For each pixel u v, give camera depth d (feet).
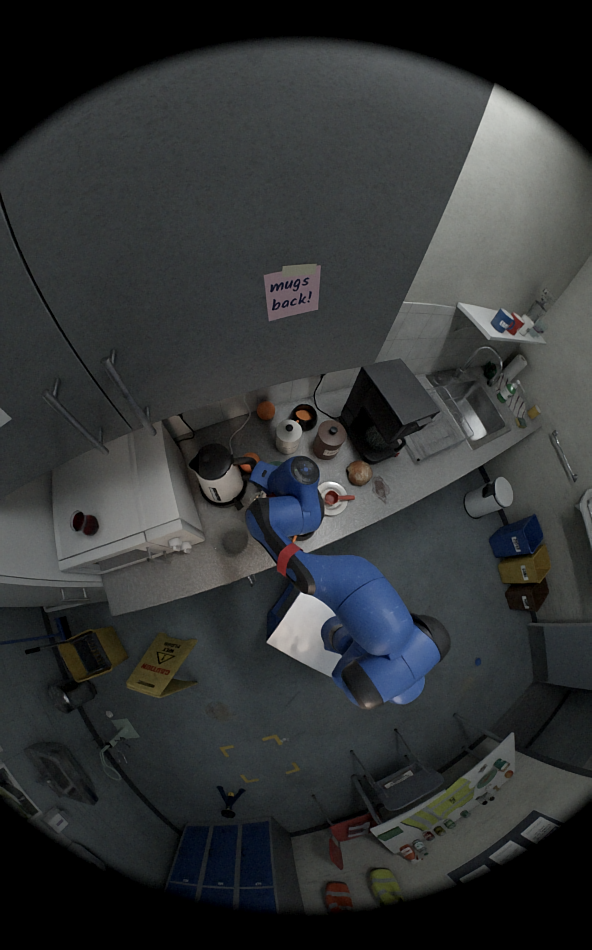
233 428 3.332
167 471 2.117
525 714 3.900
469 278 2.140
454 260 1.848
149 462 2.125
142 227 0.412
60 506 1.836
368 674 1.051
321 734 4.072
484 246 1.609
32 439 0.840
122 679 3.961
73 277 0.417
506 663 4.869
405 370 2.617
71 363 0.690
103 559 1.855
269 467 2.222
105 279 0.501
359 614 1.129
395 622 1.042
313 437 3.413
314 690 4.562
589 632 2.764
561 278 1.972
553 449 4.315
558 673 3.468
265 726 4.064
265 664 4.714
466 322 3.022
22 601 1.610
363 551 5.901
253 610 5.154
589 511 3.160
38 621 3.589
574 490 3.850
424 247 0.780
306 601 3.175
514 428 4.143
